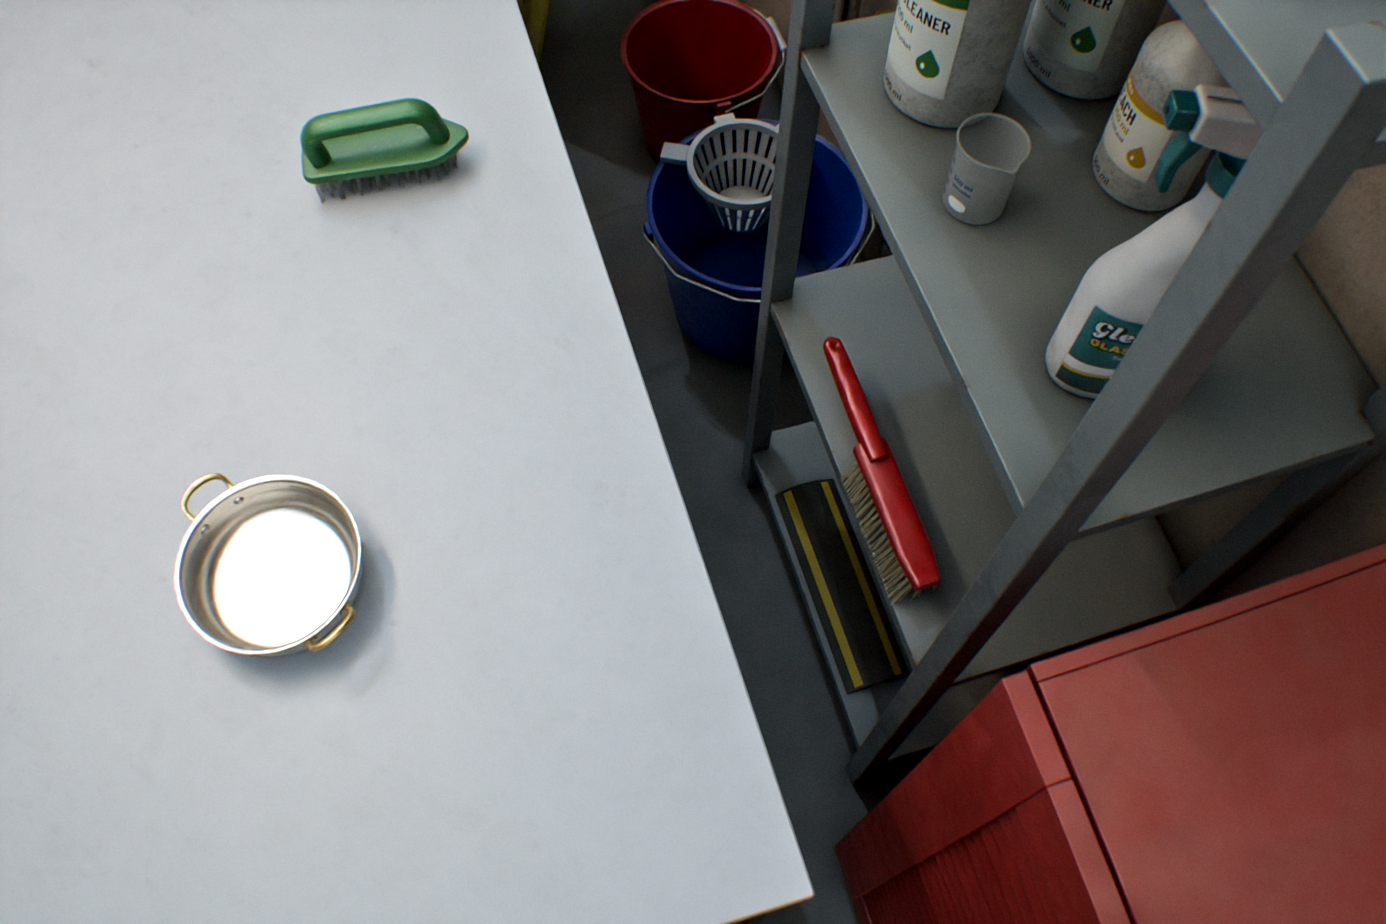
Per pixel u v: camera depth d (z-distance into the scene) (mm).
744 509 1699
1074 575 1115
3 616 880
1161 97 750
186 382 979
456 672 858
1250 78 409
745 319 1657
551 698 848
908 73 853
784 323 1254
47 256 1047
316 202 1068
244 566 897
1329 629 673
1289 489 872
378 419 959
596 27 2169
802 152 1046
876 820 1110
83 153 1107
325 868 791
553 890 784
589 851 797
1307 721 647
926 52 822
